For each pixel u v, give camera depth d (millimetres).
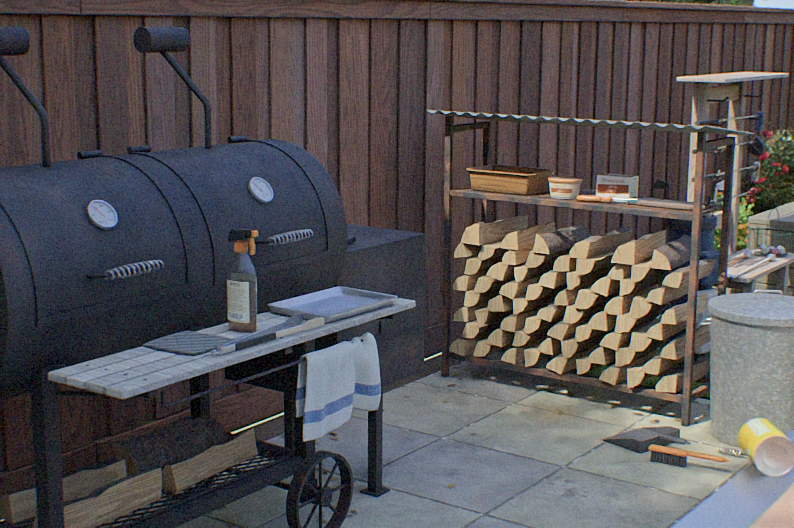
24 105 4154
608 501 4446
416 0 5886
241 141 4060
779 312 4895
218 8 4803
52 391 3148
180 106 4745
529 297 5636
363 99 5690
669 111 8564
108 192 3318
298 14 5195
